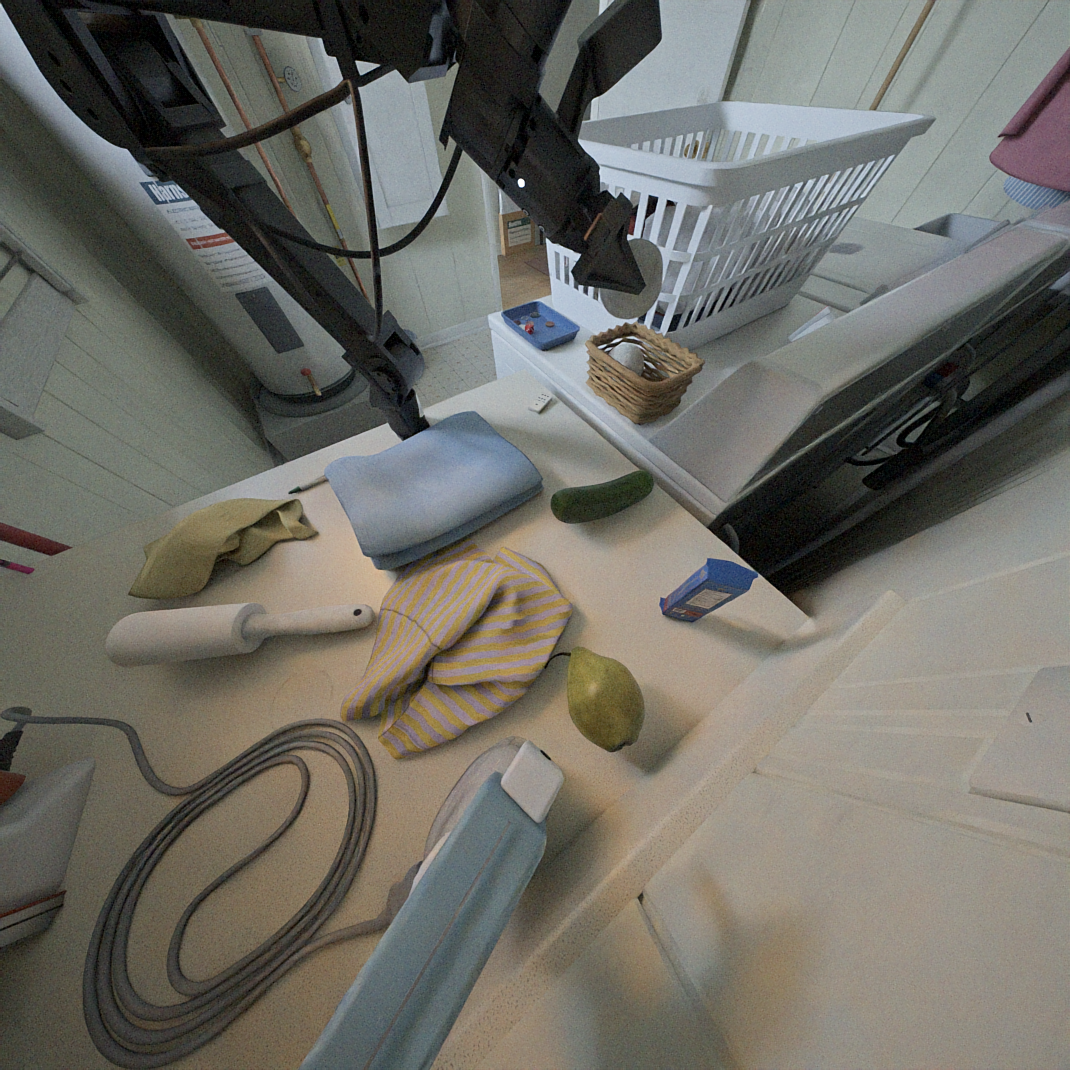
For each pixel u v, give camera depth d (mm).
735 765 195
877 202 1338
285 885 235
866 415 586
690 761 225
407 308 2153
